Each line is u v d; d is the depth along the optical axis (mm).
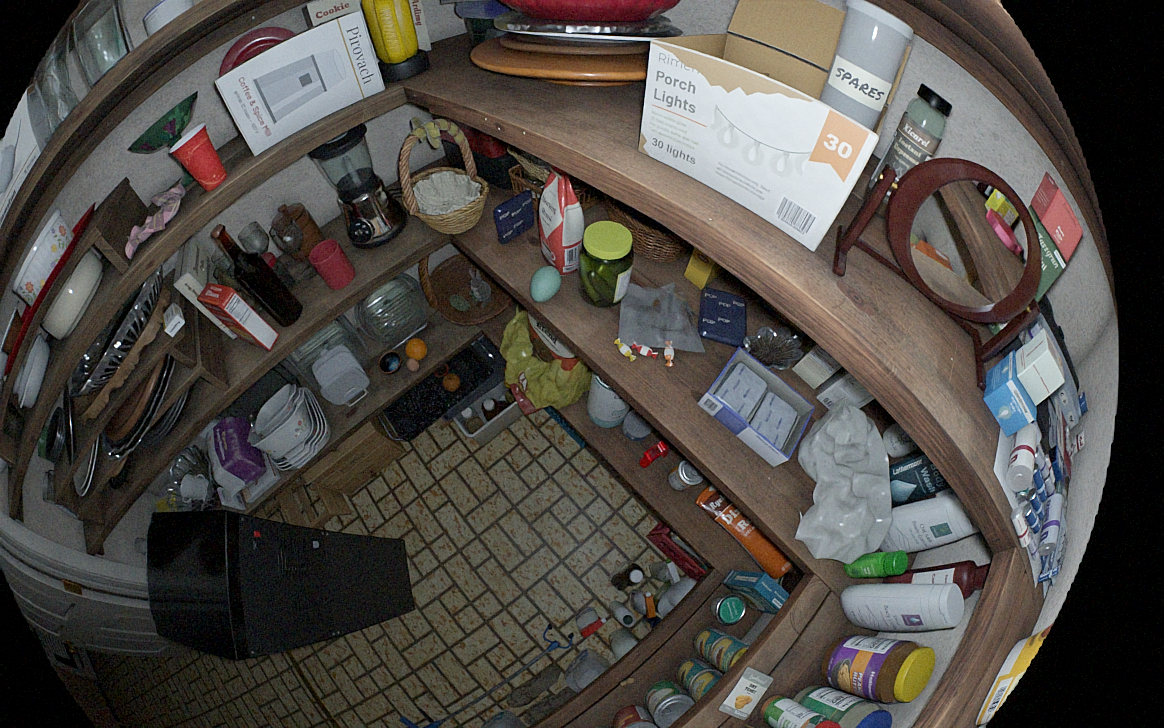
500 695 1019
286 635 527
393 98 528
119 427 436
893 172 165
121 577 485
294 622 573
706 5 410
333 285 763
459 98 447
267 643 462
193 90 419
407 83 528
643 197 311
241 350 712
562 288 730
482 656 1109
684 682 606
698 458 538
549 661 1091
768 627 401
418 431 1339
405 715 955
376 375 1177
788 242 258
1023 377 116
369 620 875
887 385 199
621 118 378
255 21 398
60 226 225
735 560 810
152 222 364
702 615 745
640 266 750
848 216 279
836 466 432
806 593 401
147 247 374
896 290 228
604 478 1463
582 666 930
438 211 764
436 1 654
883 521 381
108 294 331
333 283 757
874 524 392
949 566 243
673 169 314
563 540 1343
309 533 773
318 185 836
